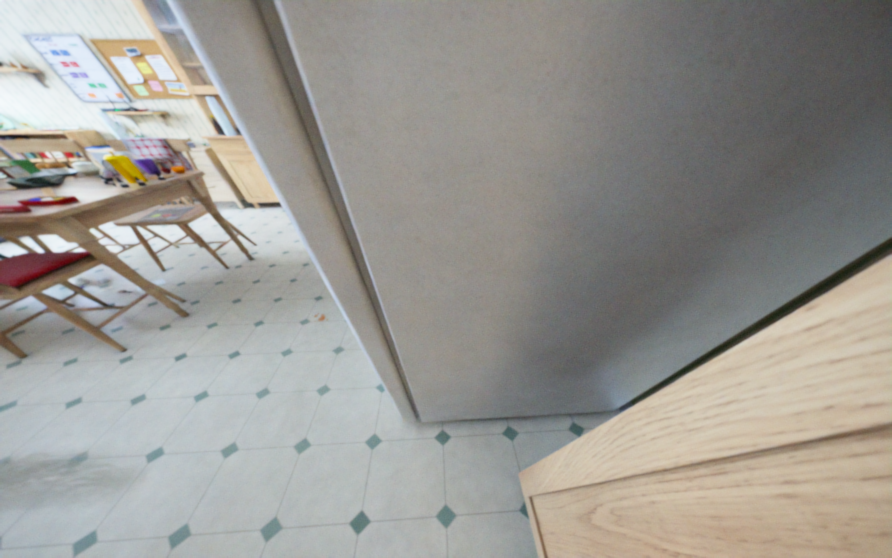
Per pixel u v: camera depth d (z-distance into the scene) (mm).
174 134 2636
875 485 120
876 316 112
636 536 280
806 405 136
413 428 912
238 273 1774
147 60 2208
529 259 334
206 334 1294
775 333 147
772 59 192
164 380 1075
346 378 1082
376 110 202
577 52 183
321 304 1492
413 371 575
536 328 465
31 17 1996
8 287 917
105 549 662
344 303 381
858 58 195
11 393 1027
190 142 2417
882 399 112
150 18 1874
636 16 171
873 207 301
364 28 168
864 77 204
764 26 178
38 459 833
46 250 1653
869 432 121
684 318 467
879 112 224
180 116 2524
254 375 1095
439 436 890
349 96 195
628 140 230
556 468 461
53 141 1538
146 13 1855
